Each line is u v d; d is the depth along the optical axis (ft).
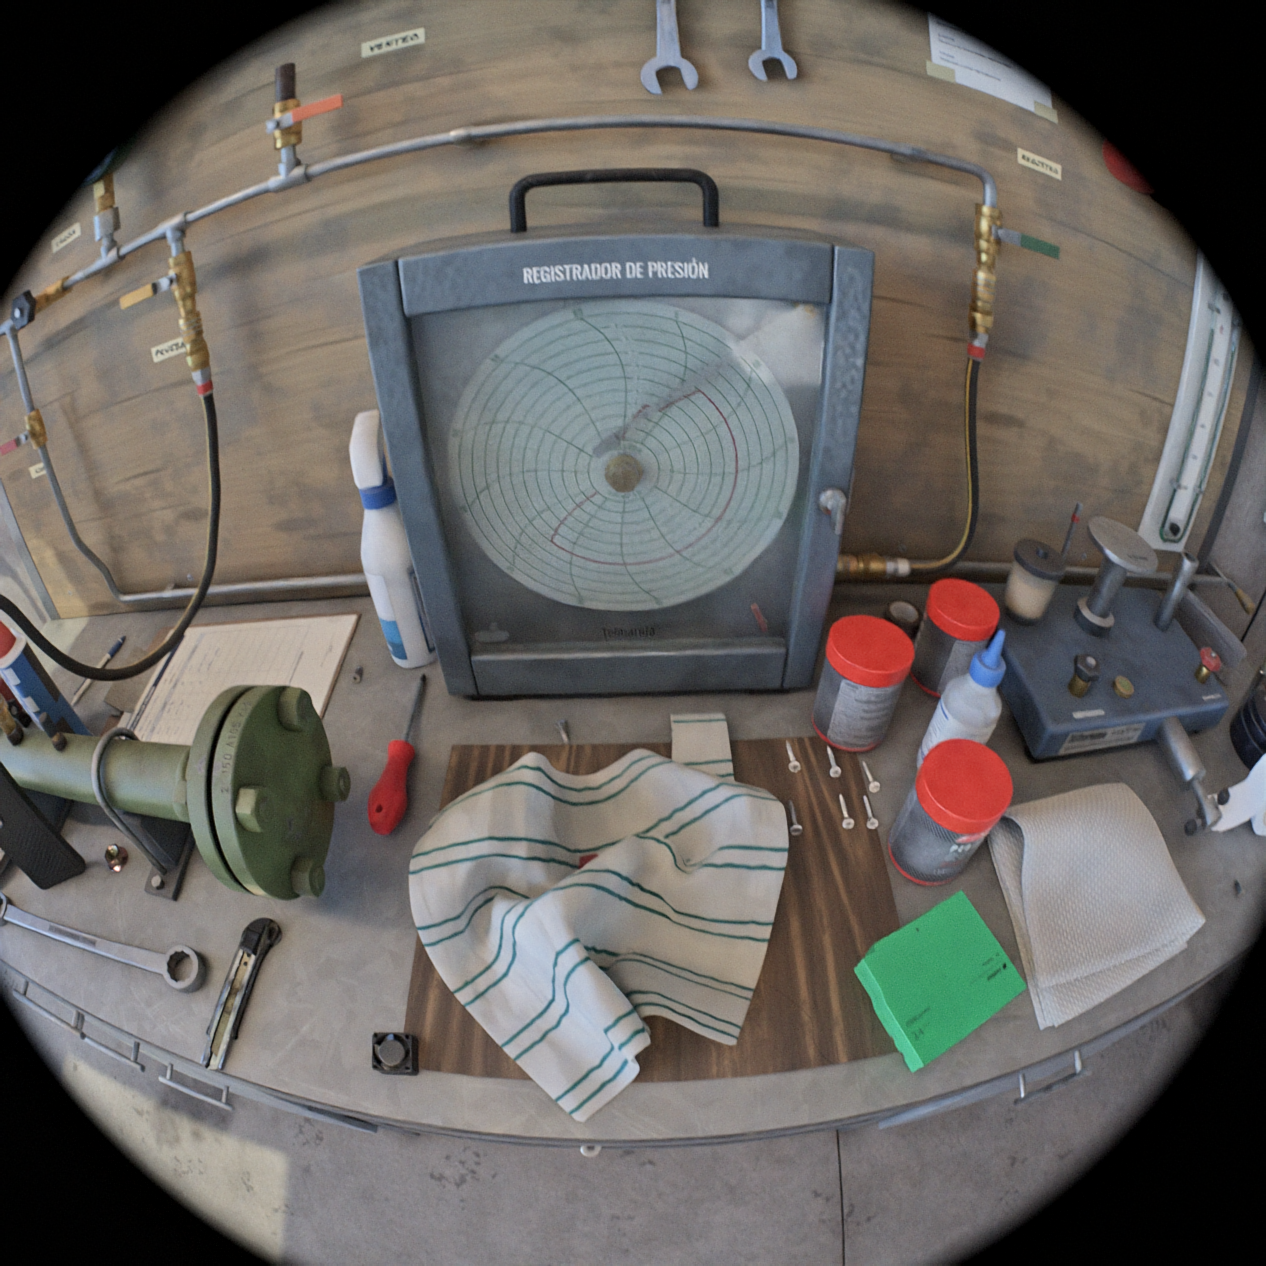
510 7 1.037
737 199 1.500
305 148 1.298
